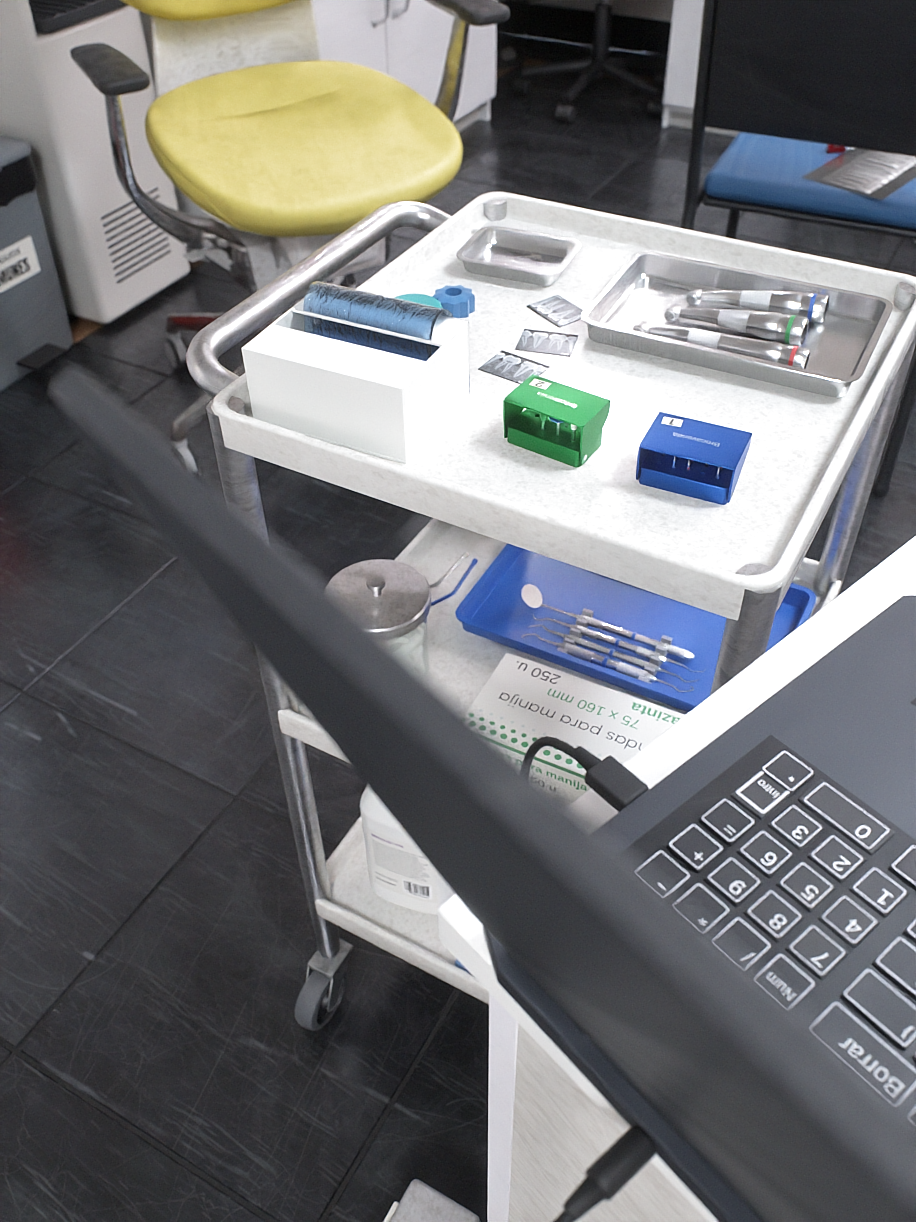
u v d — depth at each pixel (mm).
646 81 3297
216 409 696
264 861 1380
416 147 1765
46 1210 1083
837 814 427
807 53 1546
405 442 667
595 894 101
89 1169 1111
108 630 1697
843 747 453
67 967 1277
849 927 391
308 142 1769
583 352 775
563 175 3003
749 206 1774
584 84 3305
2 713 1573
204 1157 1117
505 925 255
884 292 825
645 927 98
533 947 228
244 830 1415
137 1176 1105
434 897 1067
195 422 1950
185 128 1770
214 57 1941
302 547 1838
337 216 1653
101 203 2258
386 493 659
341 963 1181
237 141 1757
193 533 151
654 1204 447
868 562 1784
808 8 1503
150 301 2500
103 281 2333
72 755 1513
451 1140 1125
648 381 744
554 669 889
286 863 1377
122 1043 1208
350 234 880
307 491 1954
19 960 1284
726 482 638
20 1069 1188
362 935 1082
